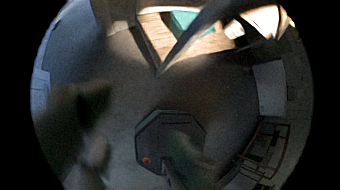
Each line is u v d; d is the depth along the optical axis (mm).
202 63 908
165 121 494
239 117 1157
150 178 685
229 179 916
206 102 911
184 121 532
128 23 584
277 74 823
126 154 632
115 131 616
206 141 914
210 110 929
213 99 946
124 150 629
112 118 614
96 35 528
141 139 446
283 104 801
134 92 682
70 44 387
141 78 702
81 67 498
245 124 1255
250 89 1334
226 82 1038
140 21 500
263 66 1097
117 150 606
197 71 881
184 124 532
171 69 789
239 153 1255
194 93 862
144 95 709
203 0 505
